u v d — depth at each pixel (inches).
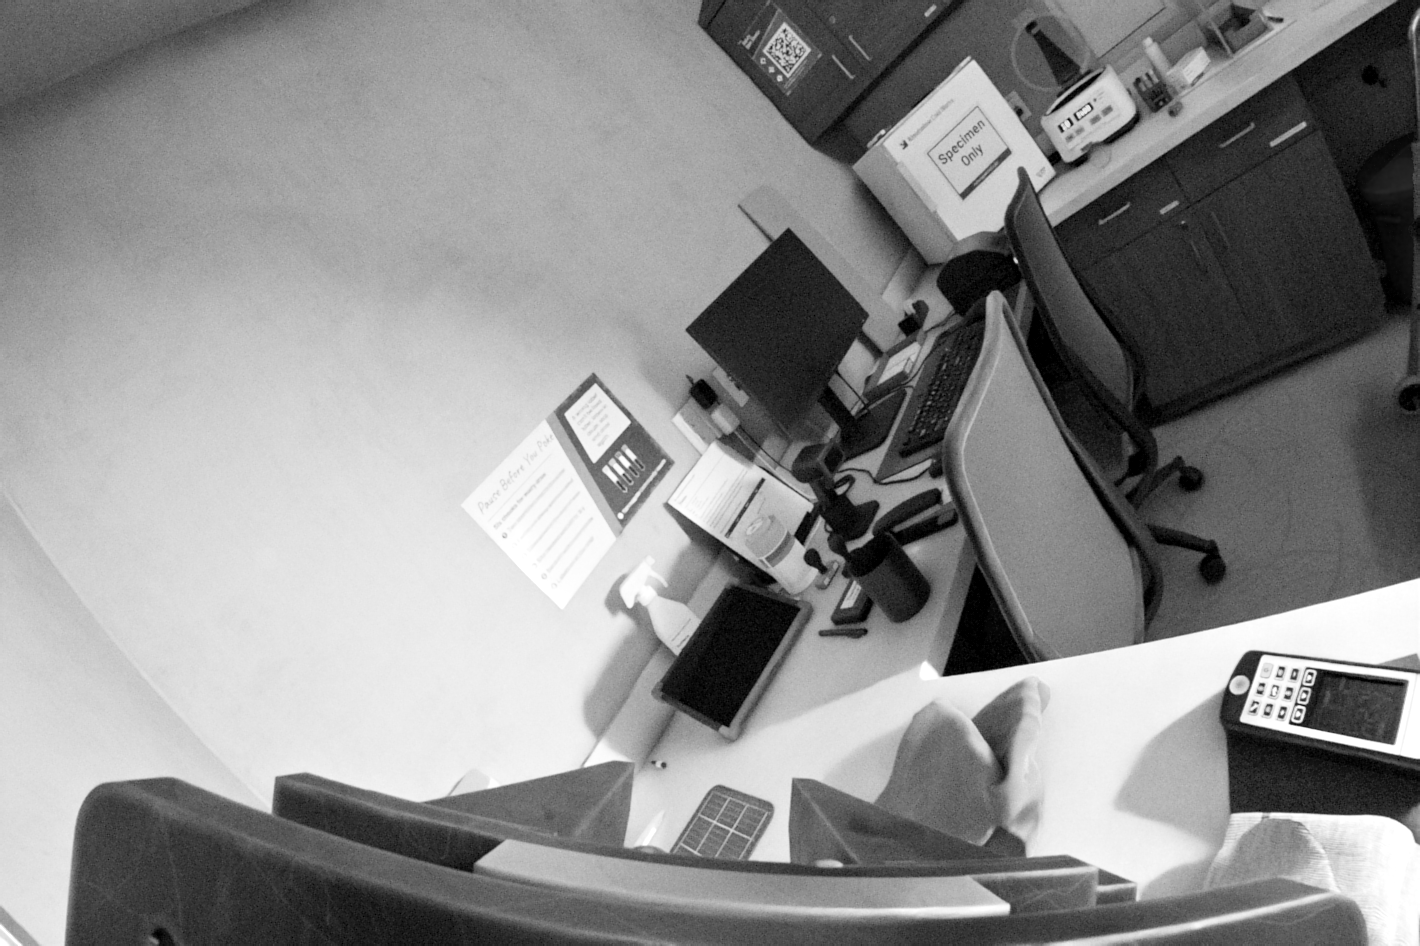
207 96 39.00
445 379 45.23
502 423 46.90
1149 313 63.53
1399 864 7.59
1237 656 15.68
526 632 43.05
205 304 35.88
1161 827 14.16
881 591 32.36
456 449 44.18
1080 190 59.91
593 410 51.84
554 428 49.28
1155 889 12.99
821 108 81.45
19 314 27.70
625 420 53.33
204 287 36.07
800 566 45.28
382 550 39.02
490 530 43.83
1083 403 57.13
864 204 89.62
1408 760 8.93
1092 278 65.42
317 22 46.79
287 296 39.65
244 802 26.71
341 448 39.29
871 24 69.96
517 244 52.54
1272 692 13.14
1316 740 11.22
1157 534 54.38
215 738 29.47
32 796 10.28
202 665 30.28
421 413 43.40
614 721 43.71
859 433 59.83
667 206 64.76
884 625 34.23
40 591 21.25
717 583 52.51
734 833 29.83
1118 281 63.67
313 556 36.24
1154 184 54.70
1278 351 55.79
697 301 62.64
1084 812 16.65
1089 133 62.64
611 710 44.70
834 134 92.46
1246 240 51.72
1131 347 54.22
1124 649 19.90
